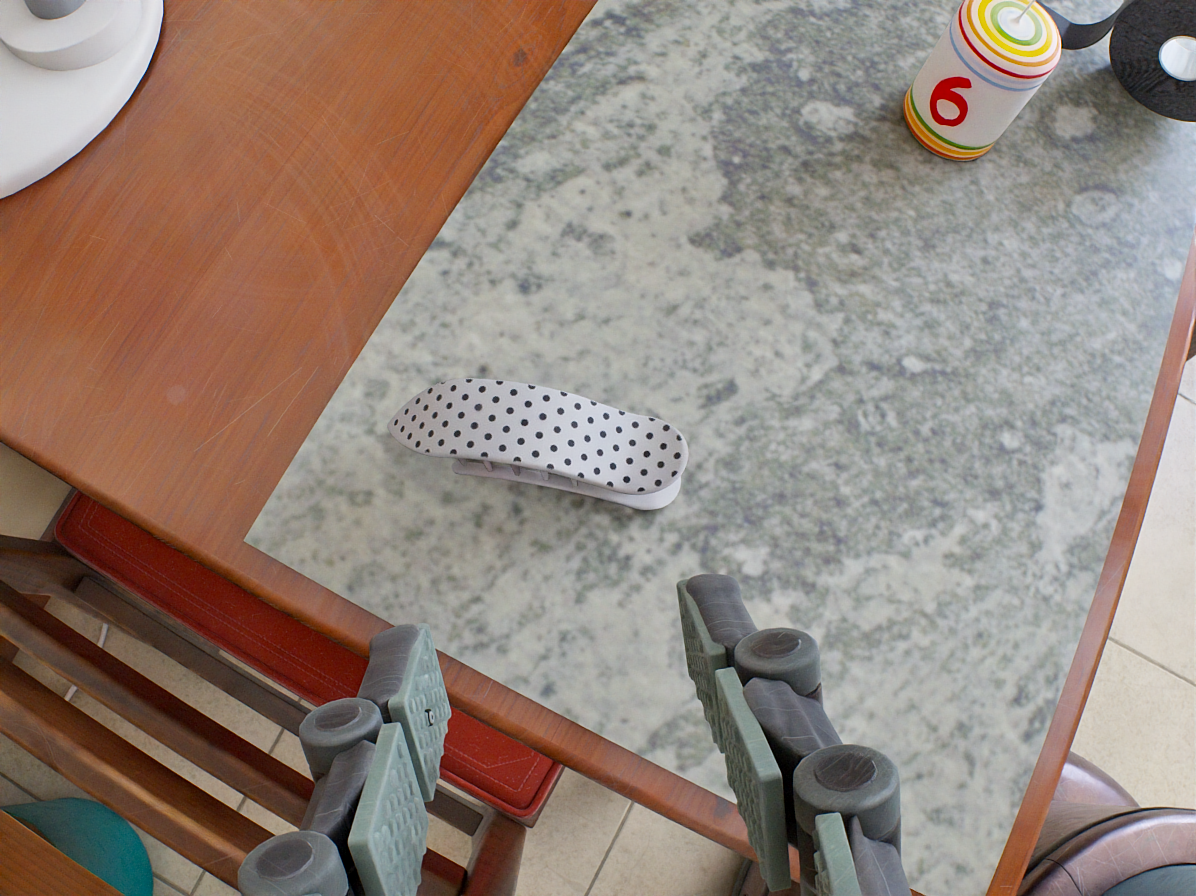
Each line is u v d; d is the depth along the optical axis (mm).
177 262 405
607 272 419
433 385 368
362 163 427
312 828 145
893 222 441
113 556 653
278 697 666
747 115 451
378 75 442
